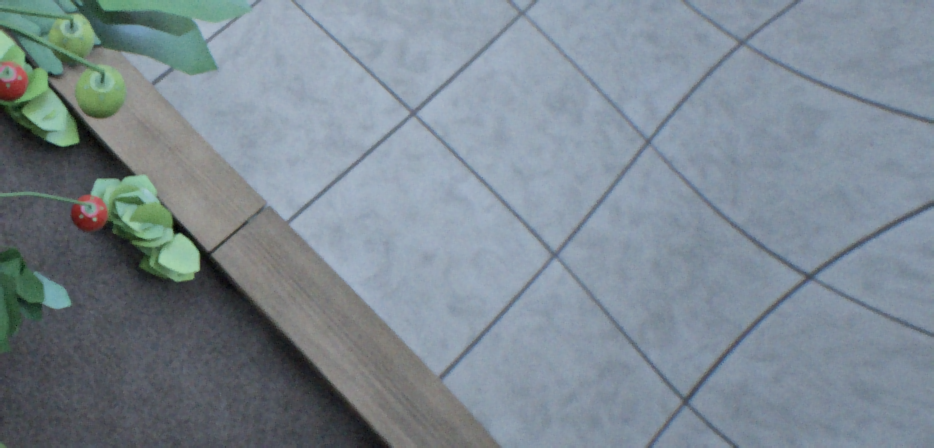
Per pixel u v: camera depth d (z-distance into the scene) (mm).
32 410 1117
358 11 1794
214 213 1127
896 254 1625
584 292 1592
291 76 1740
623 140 1704
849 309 1586
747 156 1697
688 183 1676
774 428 1507
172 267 1076
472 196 1656
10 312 896
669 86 1753
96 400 1120
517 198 1655
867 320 1580
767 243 1631
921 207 1661
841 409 1523
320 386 1131
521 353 1553
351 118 1710
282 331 1077
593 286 1598
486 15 1799
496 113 1717
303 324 1078
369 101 1723
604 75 1757
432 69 1751
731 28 1806
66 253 1187
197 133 1166
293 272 1100
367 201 1650
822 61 1774
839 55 1778
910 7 1810
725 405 1519
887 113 1729
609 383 1532
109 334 1155
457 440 1031
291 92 1728
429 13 1796
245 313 1166
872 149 1702
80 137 1251
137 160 1151
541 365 1545
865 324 1577
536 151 1690
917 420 1523
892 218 1652
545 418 1512
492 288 1594
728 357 1551
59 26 601
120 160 1156
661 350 1555
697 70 1769
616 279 1603
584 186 1667
